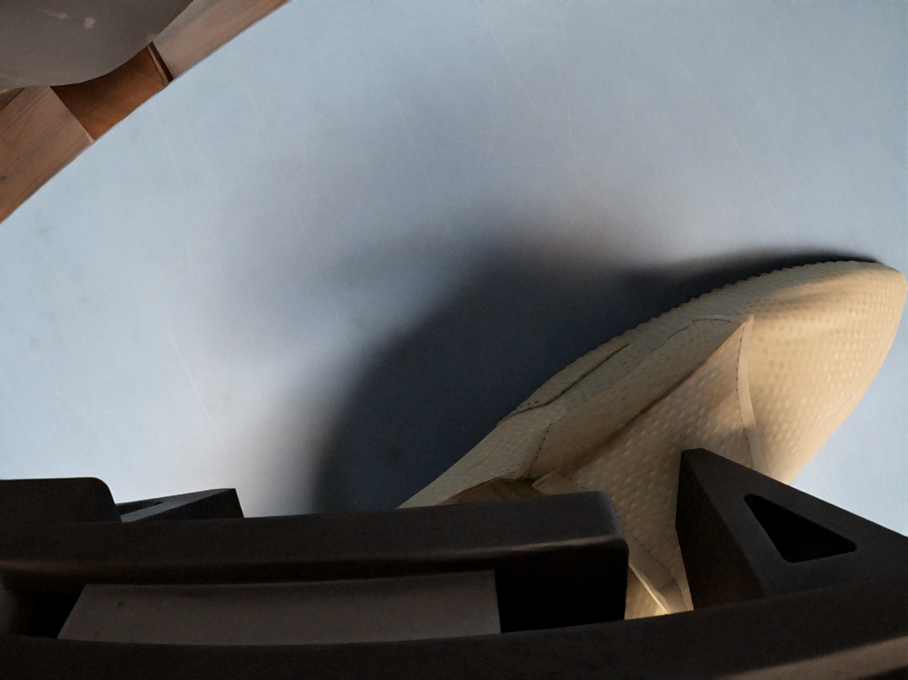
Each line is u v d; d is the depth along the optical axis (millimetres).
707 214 190
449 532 61
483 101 188
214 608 57
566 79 187
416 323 196
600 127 188
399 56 188
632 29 184
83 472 206
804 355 142
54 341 201
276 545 61
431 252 194
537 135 189
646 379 121
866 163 186
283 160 192
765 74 184
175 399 202
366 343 197
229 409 201
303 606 57
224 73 190
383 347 197
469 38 186
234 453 203
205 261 196
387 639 53
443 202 192
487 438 146
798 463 149
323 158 192
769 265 190
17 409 204
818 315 147
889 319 162
